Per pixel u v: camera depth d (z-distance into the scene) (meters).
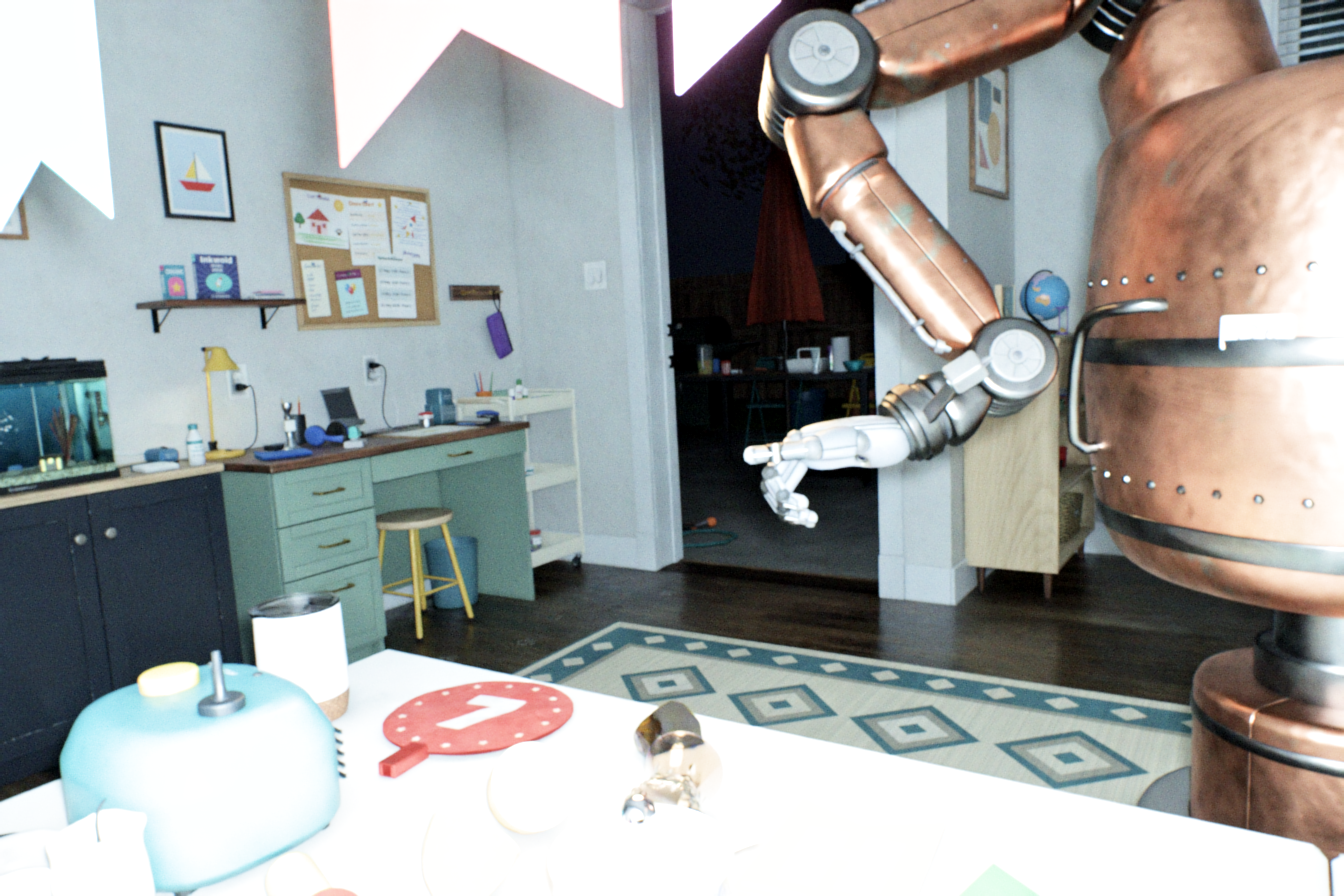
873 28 0.812
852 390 7.407
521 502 3.935
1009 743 2.432
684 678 3.003
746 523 5.287
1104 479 0.788
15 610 2.470
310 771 0.682
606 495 4.483
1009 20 0.814
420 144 4.064
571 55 0.239
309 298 3.615
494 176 4.444
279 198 3.510
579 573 4.396
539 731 0.853
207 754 0.636
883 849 0.632
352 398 3.705
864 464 0.781
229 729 0.653
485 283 4.418
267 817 0.655
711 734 0.841
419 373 4.102
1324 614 0.660
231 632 2.974
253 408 3.450
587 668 3.140
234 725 0.657
